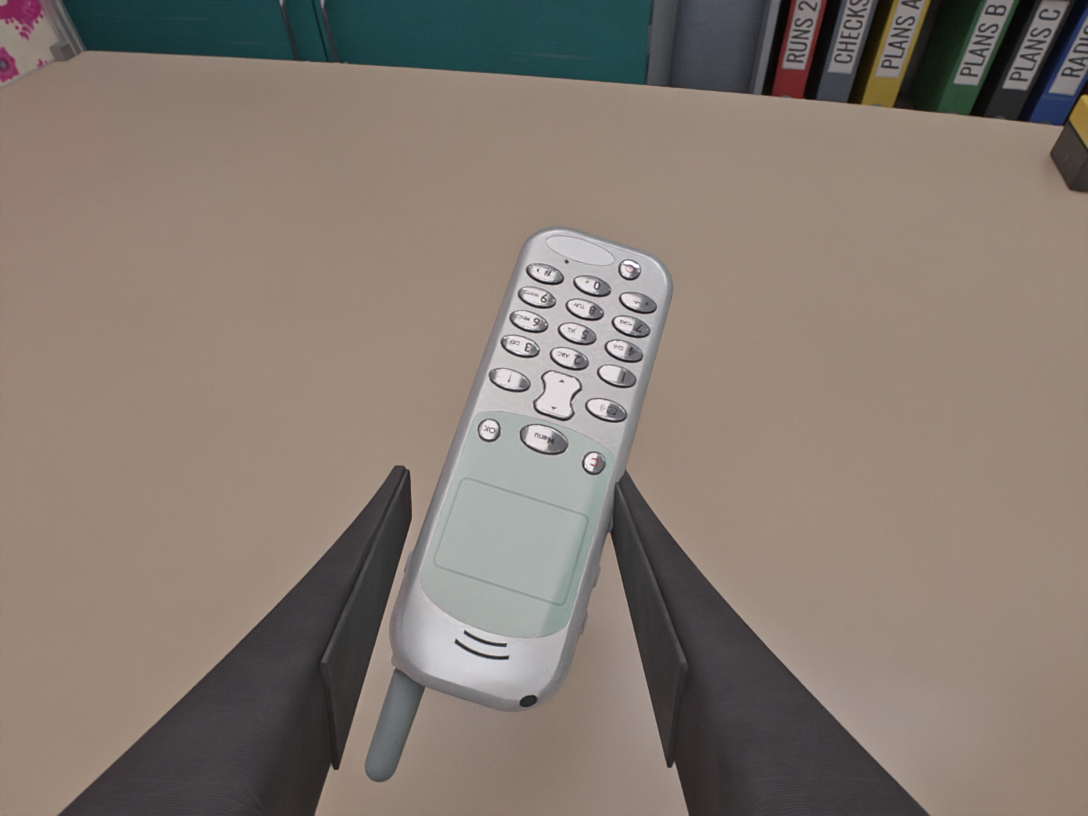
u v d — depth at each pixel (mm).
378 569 132
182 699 86
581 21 1038
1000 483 327
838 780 76
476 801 239
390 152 592
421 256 478
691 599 113
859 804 73
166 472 349
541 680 153
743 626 106
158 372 403
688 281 448
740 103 642
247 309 443
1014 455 339
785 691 91
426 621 154
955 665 267
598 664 273
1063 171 531
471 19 1079
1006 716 252
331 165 579
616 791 240
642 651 127
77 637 287
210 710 83
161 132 643
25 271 485
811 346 400
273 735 81
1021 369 382
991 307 421
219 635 286
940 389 373
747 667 96
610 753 249
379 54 1166
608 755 249
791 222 494
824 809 72
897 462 339
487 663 153
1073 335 401
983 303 424
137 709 265
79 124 667
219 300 451
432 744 253
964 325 410
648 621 122
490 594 157
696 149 578
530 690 152
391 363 401
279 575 305
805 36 1164
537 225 501
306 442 361
